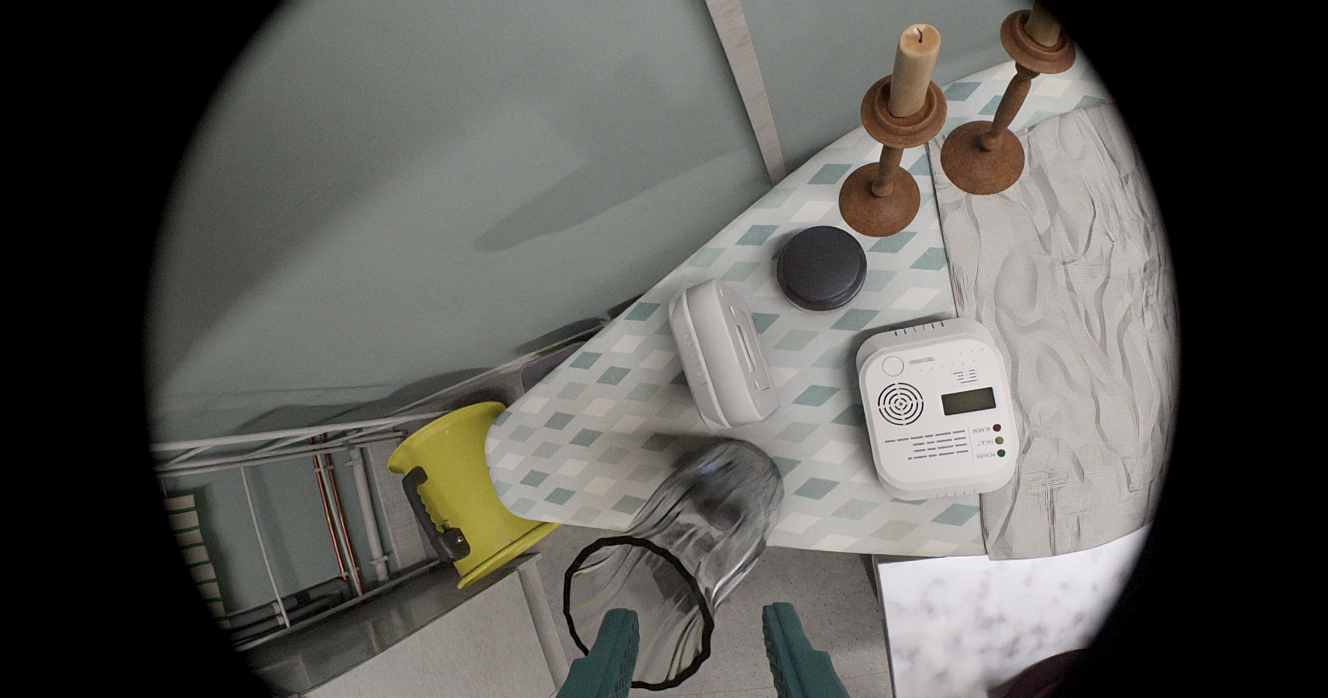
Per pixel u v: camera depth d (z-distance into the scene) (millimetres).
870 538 330
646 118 462
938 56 482
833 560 1168
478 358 1233
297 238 452
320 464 1383
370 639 993
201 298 476
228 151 302
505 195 519
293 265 497
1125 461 263
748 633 1243
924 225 320
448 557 1074
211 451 1143
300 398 1038
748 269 366
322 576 1323
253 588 1114
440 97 346
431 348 1006
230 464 1126
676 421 386
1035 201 290
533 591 1445
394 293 671
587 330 1306
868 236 334
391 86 317
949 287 314
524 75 355
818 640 1174
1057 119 282
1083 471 275
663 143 517
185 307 476
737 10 332
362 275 583
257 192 362
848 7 375
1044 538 284
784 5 357
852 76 486
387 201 453
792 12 367
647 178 584
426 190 459
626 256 833
